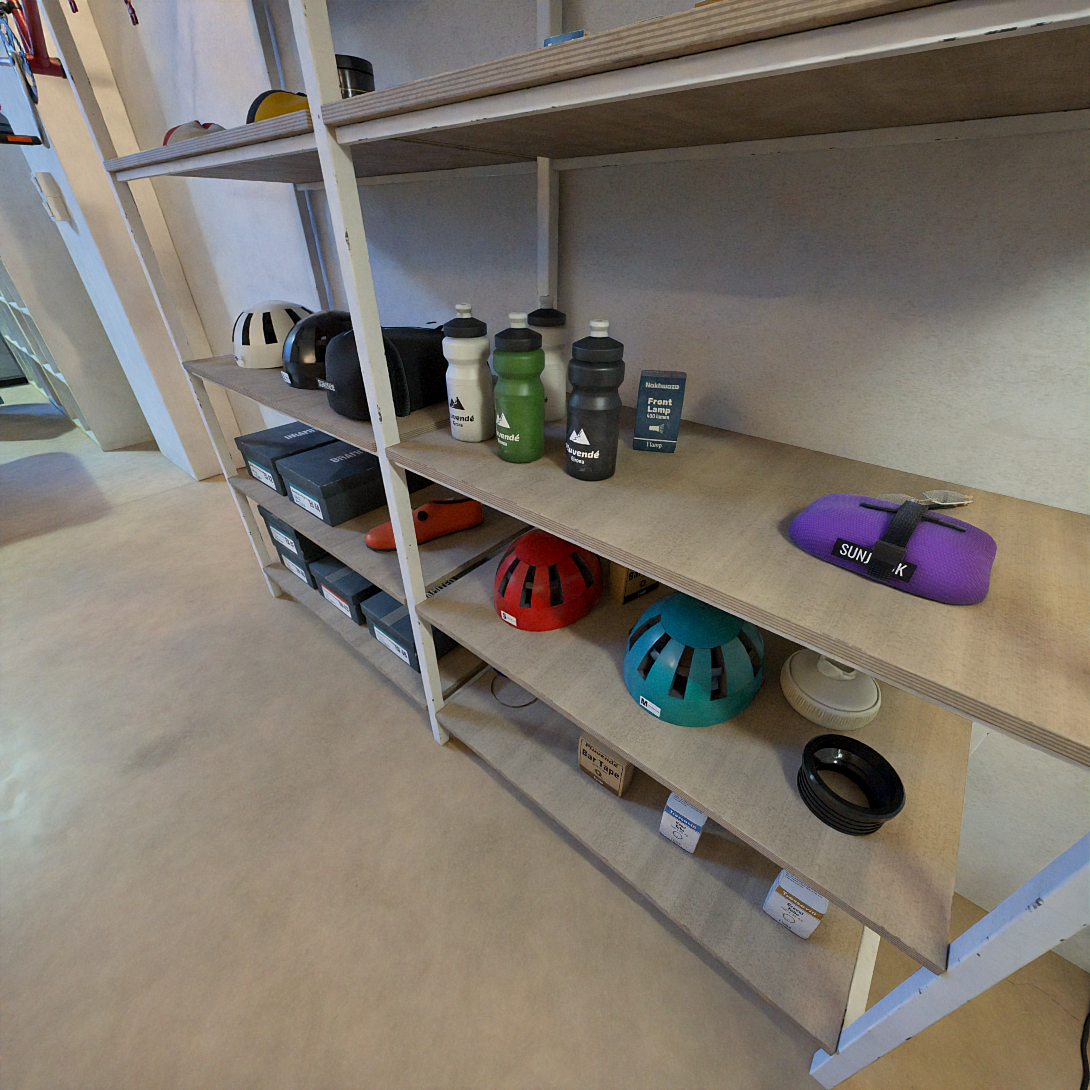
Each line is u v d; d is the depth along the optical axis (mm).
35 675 1438
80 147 1828
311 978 860
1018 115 505
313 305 1604
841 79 386
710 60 324
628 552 539
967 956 479
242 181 1566
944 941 519
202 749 1235
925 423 689
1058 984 855
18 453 2838
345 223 625
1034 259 560
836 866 579
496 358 664
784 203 688
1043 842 825
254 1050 785
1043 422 612
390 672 1269
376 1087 751
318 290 1481
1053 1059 778
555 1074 763
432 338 957
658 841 921
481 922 929
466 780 1168
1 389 3945
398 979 859
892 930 527
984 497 647
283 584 1580
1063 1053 784
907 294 644
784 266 719
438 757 1218
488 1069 767
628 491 659
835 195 649
